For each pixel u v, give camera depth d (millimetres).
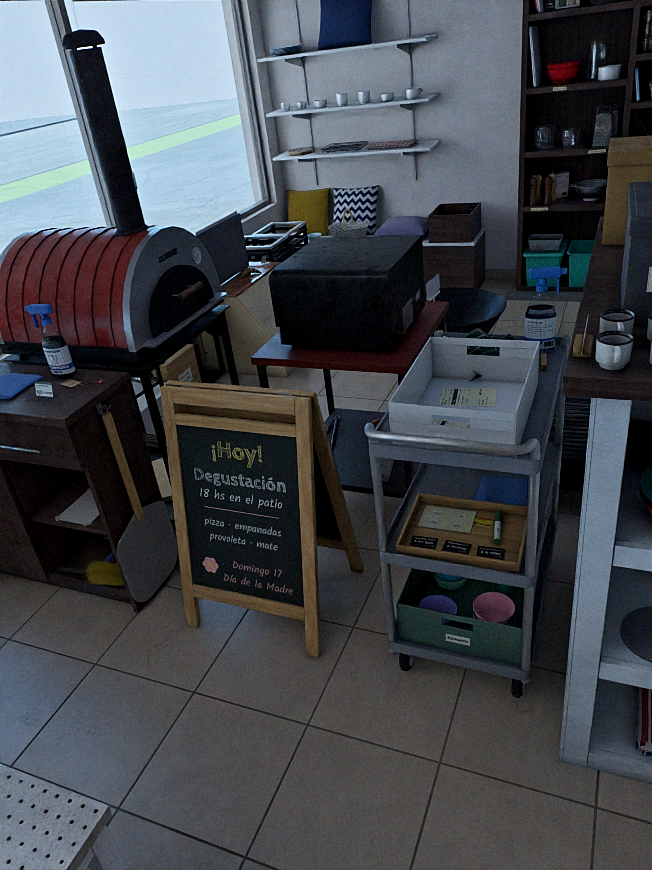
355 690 2111
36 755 2048
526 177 4552
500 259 5107
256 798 1847
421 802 1783
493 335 2093
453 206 4959
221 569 2291
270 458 2075
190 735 2043
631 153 1716
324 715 2046
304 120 5133
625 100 4025
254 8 4802
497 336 2099
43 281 2416
